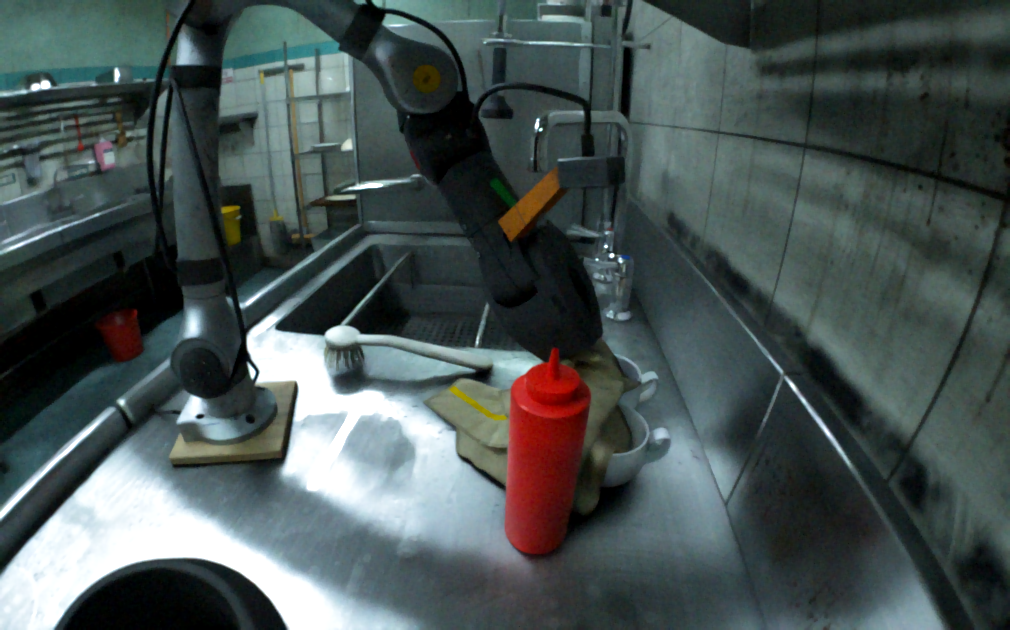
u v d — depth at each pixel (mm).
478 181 390
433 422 483
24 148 1476
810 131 281
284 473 394
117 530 292
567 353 410
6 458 1179
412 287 1134
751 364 344
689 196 586
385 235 1196
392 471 409
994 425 113
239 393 419
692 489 382
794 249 314
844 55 223
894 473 176
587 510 353
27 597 194
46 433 1390
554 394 263
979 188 126
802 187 299
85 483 331
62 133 1725
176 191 327
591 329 397
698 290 490
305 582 287
